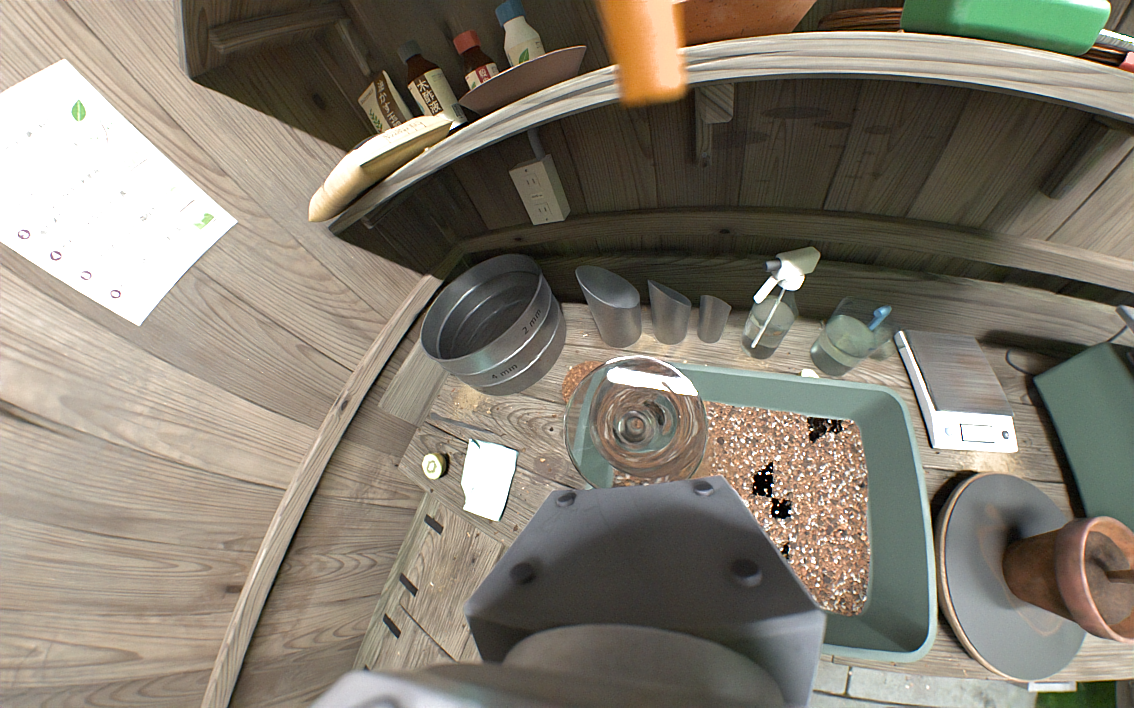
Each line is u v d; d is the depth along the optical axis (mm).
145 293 138
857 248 292
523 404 505
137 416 134
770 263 251
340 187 230
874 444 232
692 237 427
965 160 123
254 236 252
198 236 184
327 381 395
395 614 409
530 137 342
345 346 423
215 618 167
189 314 190
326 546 373
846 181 232
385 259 474
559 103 132
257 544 259
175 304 173
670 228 401
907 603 115
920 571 118
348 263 404
